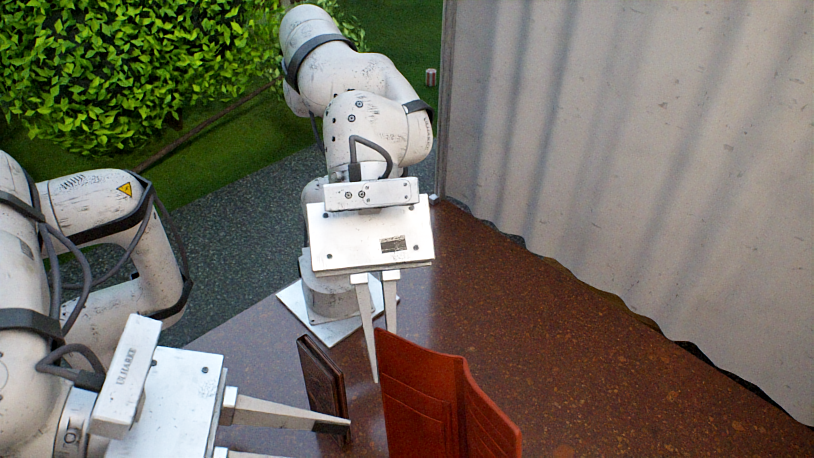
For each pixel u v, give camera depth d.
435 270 1.165
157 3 2.570
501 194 1.208
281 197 2.837
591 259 1.098
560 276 1.154
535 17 0.936
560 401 0.930
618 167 0.952
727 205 0.835
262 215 2.727
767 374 0.927
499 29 1.006
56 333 0.390
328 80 0.623
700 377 0.966
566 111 0.981
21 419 0.357
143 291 0.714
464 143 1.239
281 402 0.926
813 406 0.867
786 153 0.747
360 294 0.574
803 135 0.724
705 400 0.931
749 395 0.938
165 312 0.719
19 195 0.486
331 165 0.581
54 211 0.555
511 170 1.147
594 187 1.016
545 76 0.995
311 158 3.110
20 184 0.495
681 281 0.969
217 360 0.483
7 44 2.246
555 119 1.004
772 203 0.797
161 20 2.605
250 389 0.944
